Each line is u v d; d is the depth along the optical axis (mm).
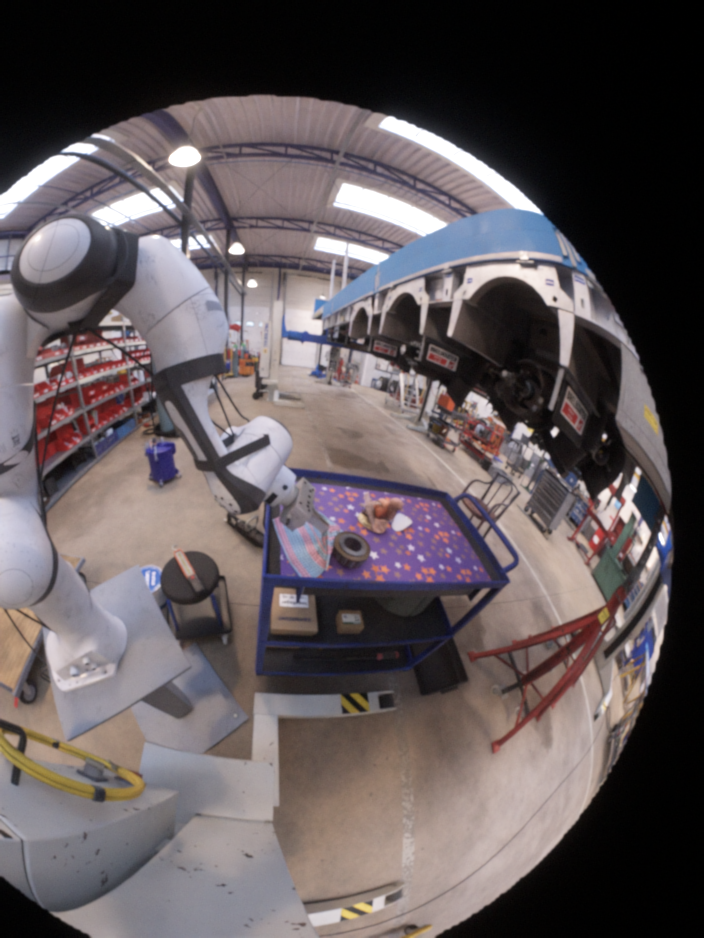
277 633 791
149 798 268
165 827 259
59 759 640
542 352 546
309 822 625
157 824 234
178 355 220
